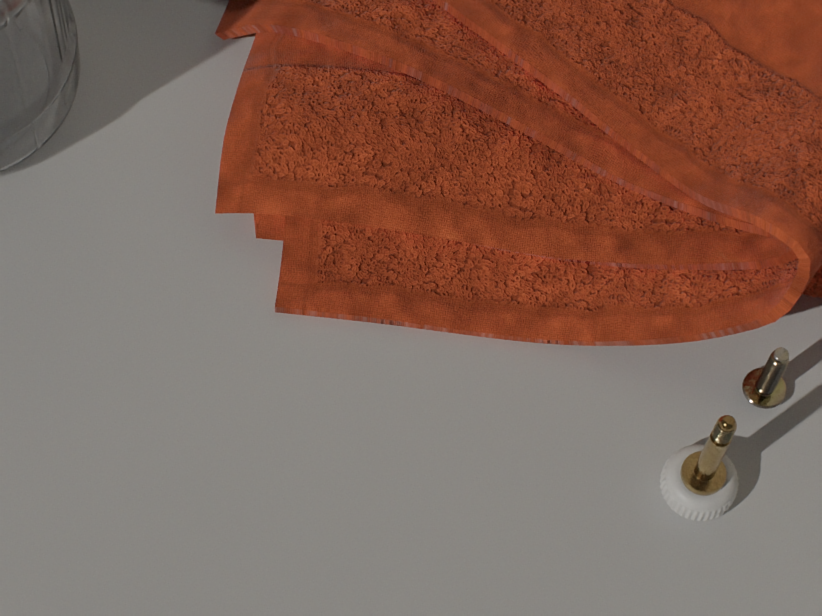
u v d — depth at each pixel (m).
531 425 0.617
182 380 0.619
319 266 0.632
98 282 0.633
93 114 0.661
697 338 0.613
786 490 0.611
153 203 0.647
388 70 0.638
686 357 0.630
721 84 0.637
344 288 0.630
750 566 0.599
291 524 0.599
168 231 0.642
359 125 0.628
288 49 0.647
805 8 0.645
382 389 0.620
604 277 0.627
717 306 0.613
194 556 0.594
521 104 0.633
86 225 0.642
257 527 0.598
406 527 0.600
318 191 0.627
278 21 0.650
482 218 0.626
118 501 0.600
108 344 0.624
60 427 0.610
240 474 0.606
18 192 0.647
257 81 0.642
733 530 0.604
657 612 0.592
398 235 0.631
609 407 0.621
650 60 0.641
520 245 0.627
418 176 0.626
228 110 0.664
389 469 0.609
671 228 0.624
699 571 0.598
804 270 0.592
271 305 0.632
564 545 0.600
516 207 0.627
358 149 0.626
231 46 0.675
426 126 0.629
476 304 0.629
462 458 0.611
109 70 0.669
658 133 0.629
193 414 0.614
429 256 0.631
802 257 0.591
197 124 0.661
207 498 0.602
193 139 0.658
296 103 0.632
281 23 0.649
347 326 0.630
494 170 0.628
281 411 0.616
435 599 0.591
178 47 0.674
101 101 0.663
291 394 0.618
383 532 0.599
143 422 0.612
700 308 0.615
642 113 0.632
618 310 0.623
